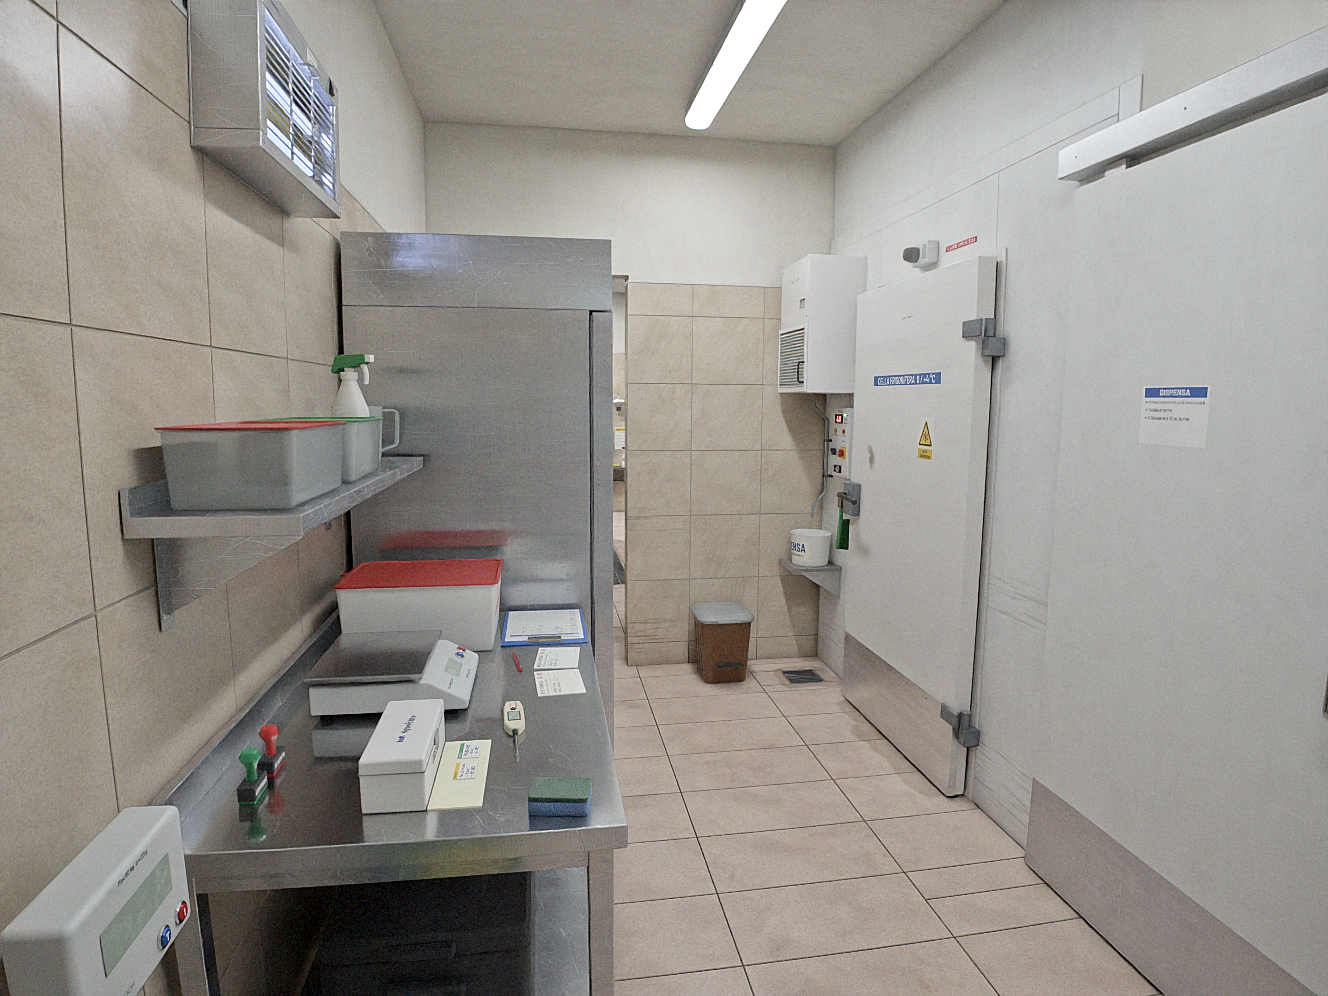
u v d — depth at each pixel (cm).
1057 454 232.3
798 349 392.0
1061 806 222.2
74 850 87.0
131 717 101.3
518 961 139.4
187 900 90.6
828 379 372.8
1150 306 186.9
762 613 435.9
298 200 156.0
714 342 411.5
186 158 119.0
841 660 408.0
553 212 389.8
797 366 370.5
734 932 210.2
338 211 170.5
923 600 299.3
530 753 134.7
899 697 320.2
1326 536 143.0
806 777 300.0
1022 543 250.5
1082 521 213.5
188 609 119.4
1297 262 147.6
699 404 414.4
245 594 143.3
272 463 155.4
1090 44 214.2
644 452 412.8
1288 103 153.8
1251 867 158.6
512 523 224.8
